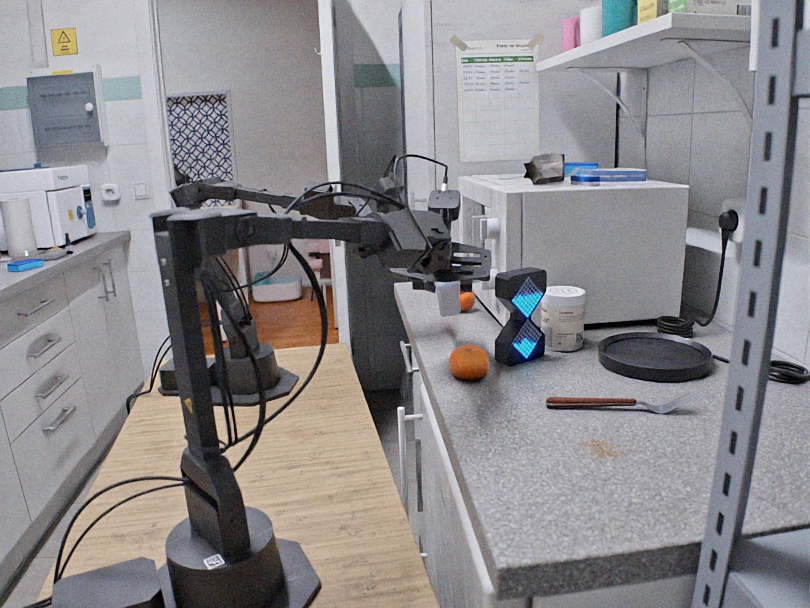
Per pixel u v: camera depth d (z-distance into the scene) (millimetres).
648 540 552
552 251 1111
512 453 723
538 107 1533
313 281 703
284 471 975
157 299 2973
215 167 4649
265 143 5190
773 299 456
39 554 1926
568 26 1380
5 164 2716
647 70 1392
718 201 1162
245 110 5098
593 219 1103
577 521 588
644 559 545
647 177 1445
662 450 712
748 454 493
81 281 2379
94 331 2479
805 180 917
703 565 514
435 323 1241
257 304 5019
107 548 783
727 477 475
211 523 644
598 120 1559
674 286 1156
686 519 579
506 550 551
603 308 1152
